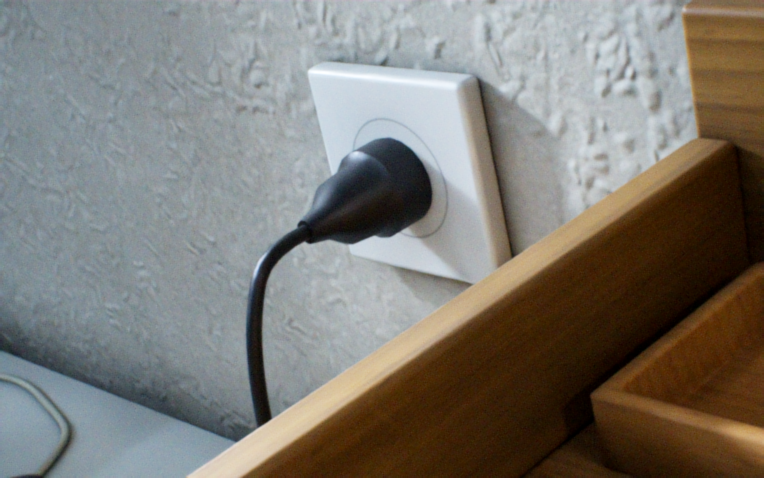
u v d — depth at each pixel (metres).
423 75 0.543
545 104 0.515
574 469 0.382
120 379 0.846
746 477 0.345
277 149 0.640
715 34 0.420
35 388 0.853
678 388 0.391
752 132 0.425
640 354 0.385
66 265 0.832
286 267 0.675
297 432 0.329
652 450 0.364
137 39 0.681
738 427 0.344
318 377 0.696
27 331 0.909
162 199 0.727
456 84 0.527
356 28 0.569
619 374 0.378
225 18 0.626
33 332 0.903
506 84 0.525
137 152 0.724
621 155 0.501
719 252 0.432
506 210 0.553
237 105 0.647
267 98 0.629
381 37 0.561
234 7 0.618
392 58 0.562
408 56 0.555
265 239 0.677
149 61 0.682
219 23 0.630
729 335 0.405
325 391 0.343
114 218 0.769
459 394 0.360
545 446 0.387
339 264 0.644
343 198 0.541
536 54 0.508
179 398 0.805
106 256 0.794
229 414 0.773
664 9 0.461
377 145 0.557
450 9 0.528
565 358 0.387
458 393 0.359
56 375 0.873
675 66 0.468
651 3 0.464
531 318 0.375
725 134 0.433
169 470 0.745
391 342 0.359
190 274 0.739
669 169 0.420
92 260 0.807
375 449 0.342
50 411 0.824
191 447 0.761
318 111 0.588
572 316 0.387
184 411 0.807
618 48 0.481
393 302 0.628
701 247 0.425
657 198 0.407
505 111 0.531
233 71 0.638
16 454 0.794
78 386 0.853
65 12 0.716
